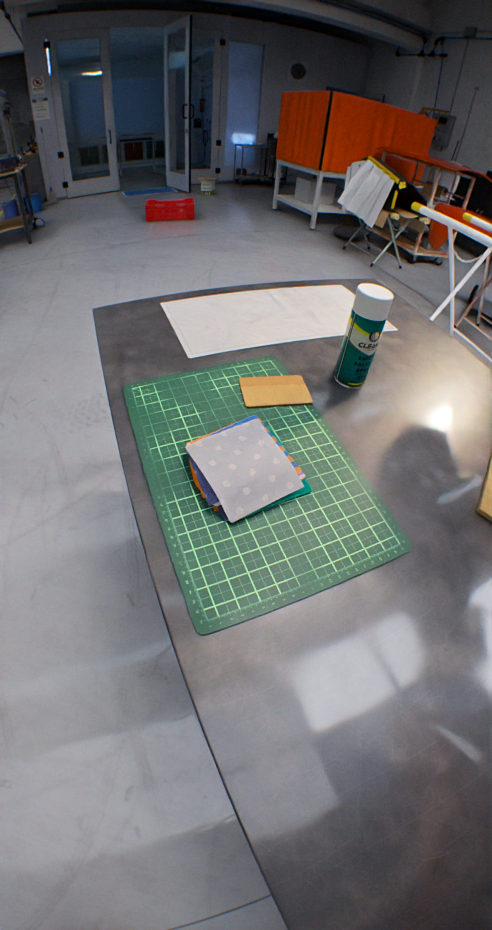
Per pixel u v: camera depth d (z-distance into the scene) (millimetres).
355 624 395
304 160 3392
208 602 401
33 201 4331
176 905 602
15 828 672
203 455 490
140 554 1252
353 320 561
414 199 2743
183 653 366
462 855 233
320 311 842
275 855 245
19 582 1141
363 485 516
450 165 2487
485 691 343
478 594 420
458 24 2723
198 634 380
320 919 203
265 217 4119
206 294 864
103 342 710
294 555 443
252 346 719
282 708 336
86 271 2768
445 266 3600
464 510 503
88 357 1949
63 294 2479
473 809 262
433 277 3255
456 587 426
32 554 1211
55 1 3150
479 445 593
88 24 2929
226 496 460
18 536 1249
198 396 610
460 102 3524
